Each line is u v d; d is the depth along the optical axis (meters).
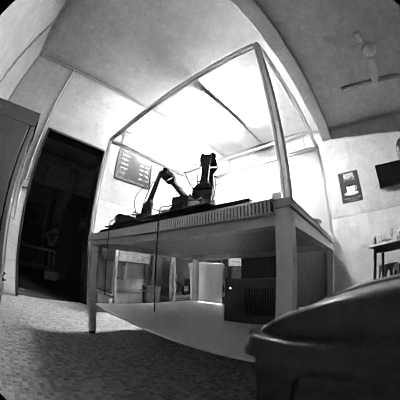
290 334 0.252
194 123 4.071
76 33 1.837
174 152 3.982
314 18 1.652
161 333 0.866
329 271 1.394
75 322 1.381
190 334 0.884
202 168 1.167
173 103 3.515
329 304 0.223
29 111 1.449
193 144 4.469
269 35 1.899
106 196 2.778
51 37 1.739
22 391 0.285
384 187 2.814
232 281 1.244
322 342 0.202
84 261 2.403
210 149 4.921
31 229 7.109
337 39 1.613
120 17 1.777
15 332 0.731
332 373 0.174
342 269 3.110
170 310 1.481
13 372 0.362
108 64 2.532
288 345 0.228
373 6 1.054
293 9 1.609
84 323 1.423
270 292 1.074
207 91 3.232
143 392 0.596
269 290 1.081
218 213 0.708
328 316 0.217
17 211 1.766
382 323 0.155
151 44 2.290
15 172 1.340
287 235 0.580
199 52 2.468
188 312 1.444
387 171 2.777
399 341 0.119
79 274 3.788
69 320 1.386
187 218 0.794
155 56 2.506
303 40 2.049
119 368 0.782
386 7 0.937
